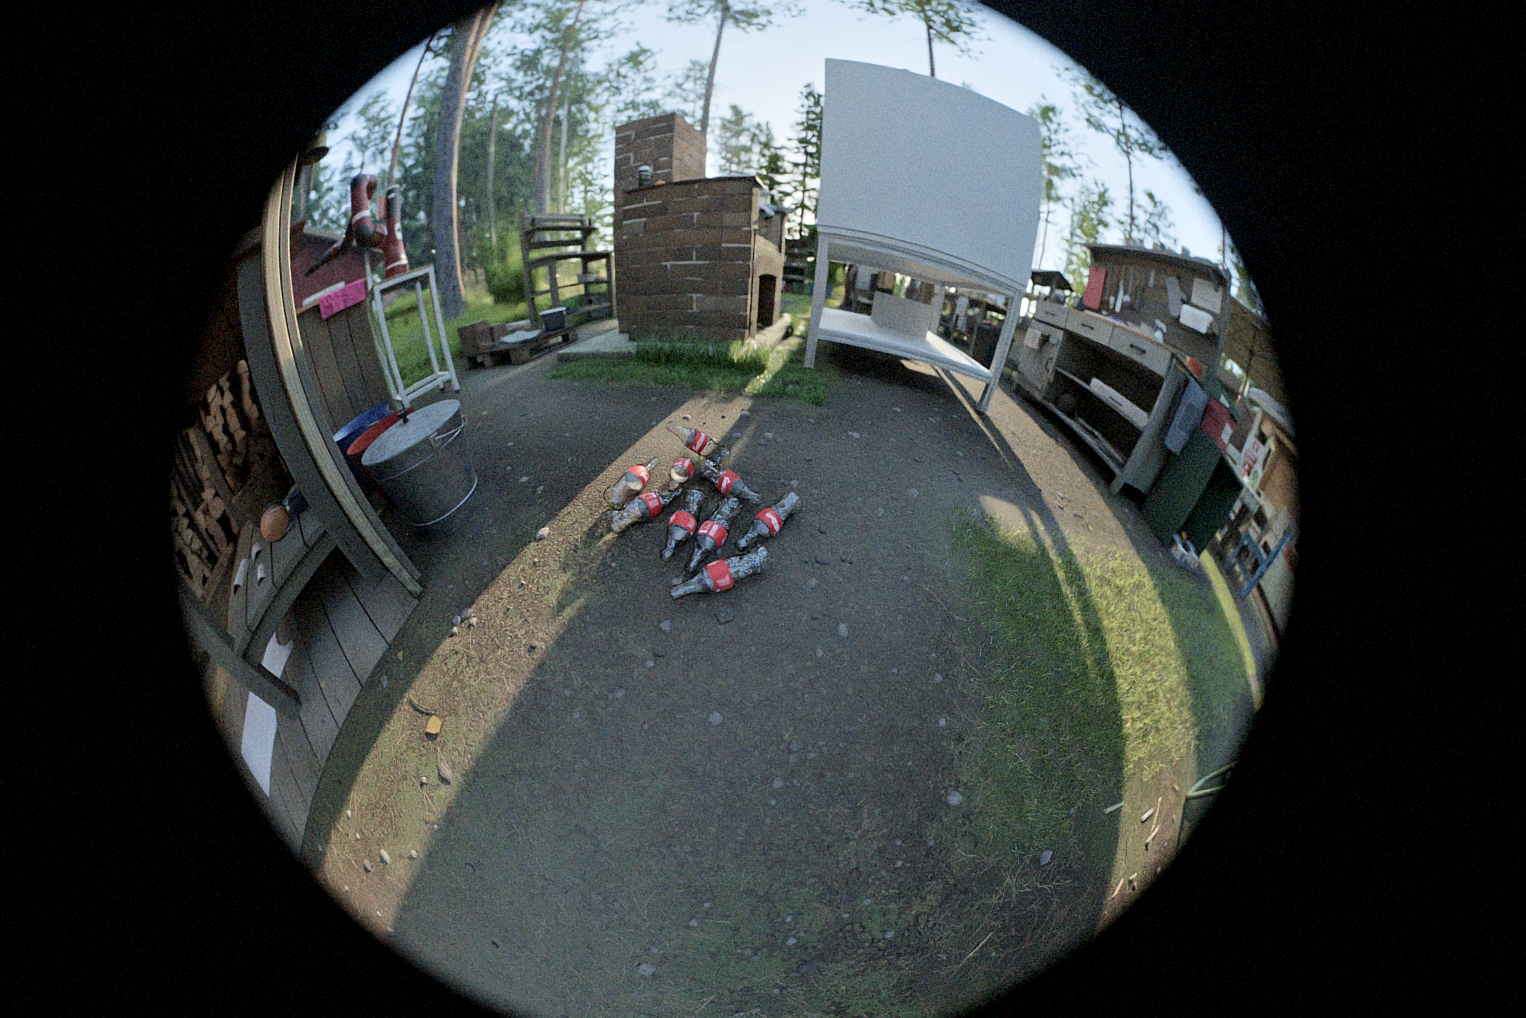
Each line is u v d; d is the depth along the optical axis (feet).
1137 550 1.929
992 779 0.831
